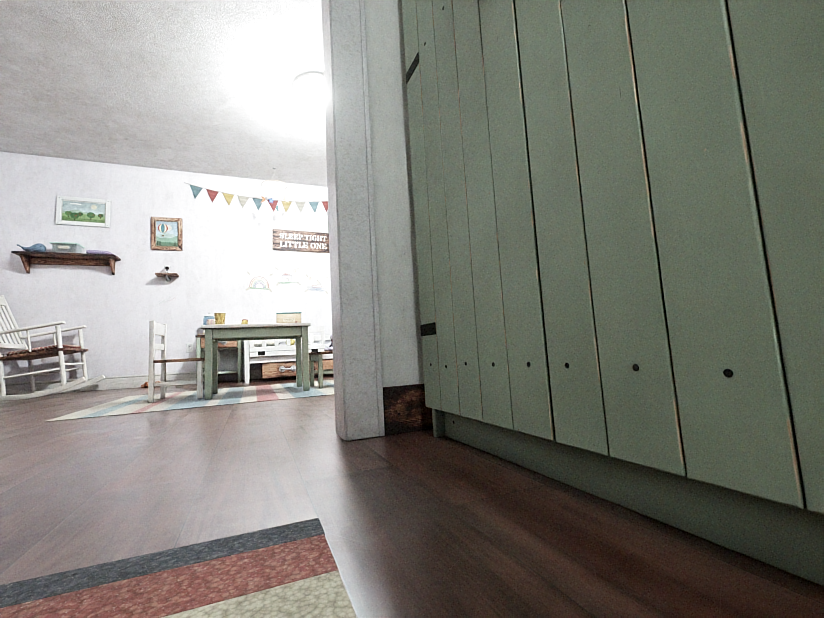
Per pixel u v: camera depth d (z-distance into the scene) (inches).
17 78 121.11
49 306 160.47
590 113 21.56
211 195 188.83
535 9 25.61
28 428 65.31
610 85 20.34
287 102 139.58
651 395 18.43
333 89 47.69
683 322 17.02
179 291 178.99
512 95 27.95
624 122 19.60
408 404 45.83
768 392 14.24
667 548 17.57
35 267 160.29
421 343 48.02
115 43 110.01
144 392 135.78
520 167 27.20
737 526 16.88
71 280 164.30
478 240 32.36
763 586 14.59
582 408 22.30
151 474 33.94
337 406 46.50
